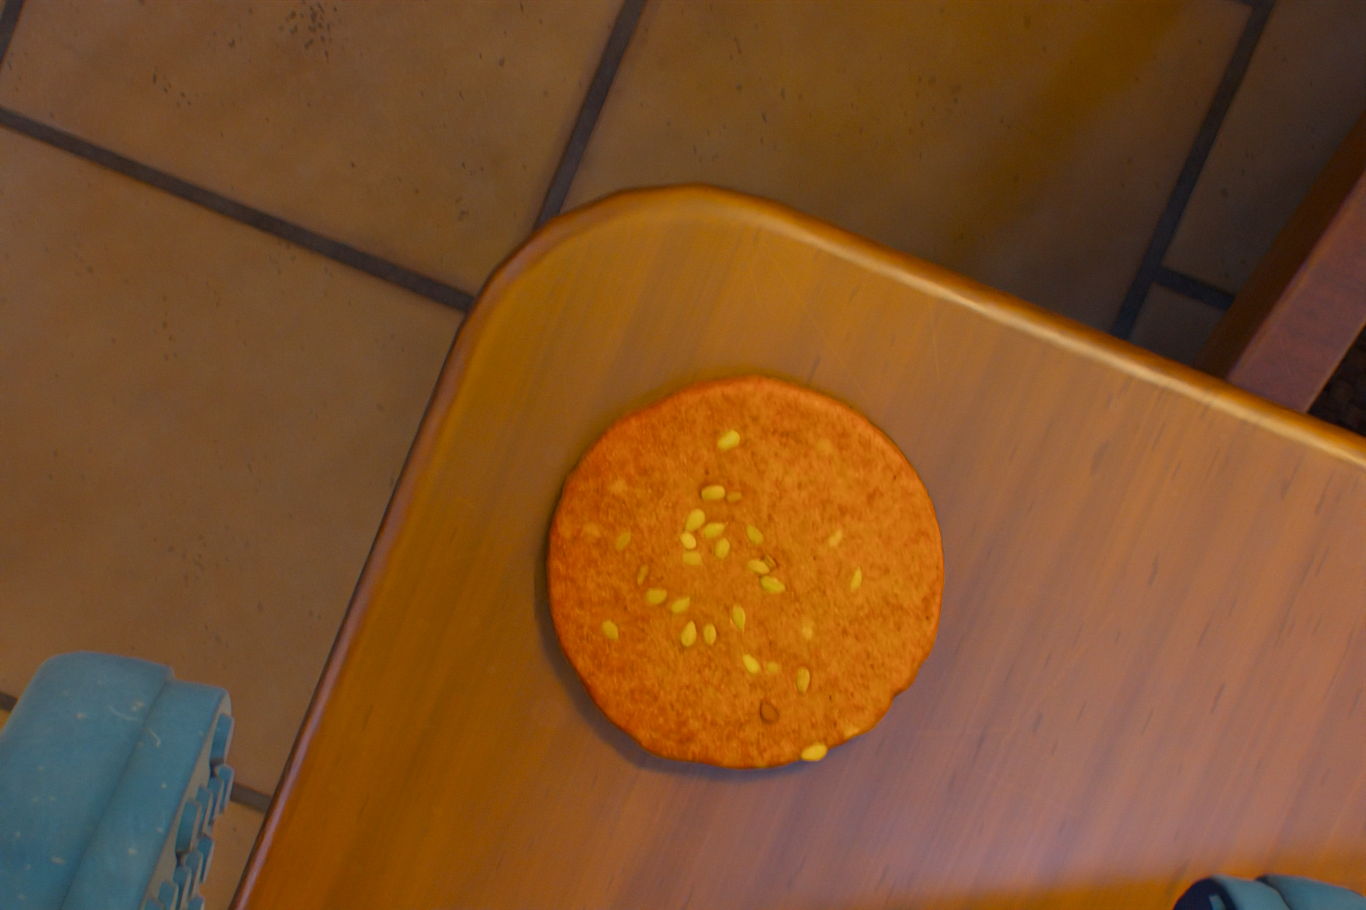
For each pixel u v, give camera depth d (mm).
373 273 1001
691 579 249
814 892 259
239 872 1041
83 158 998
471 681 257
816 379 250
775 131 985
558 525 250
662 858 259
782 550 249
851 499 248
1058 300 991
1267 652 253
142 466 1015
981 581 253
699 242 249
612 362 251
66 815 98
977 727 256
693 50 981
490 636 256
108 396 1011
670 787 258
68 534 1021
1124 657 254
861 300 249
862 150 984
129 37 988
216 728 111
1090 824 257
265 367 1007
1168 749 255
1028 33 975
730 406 247
